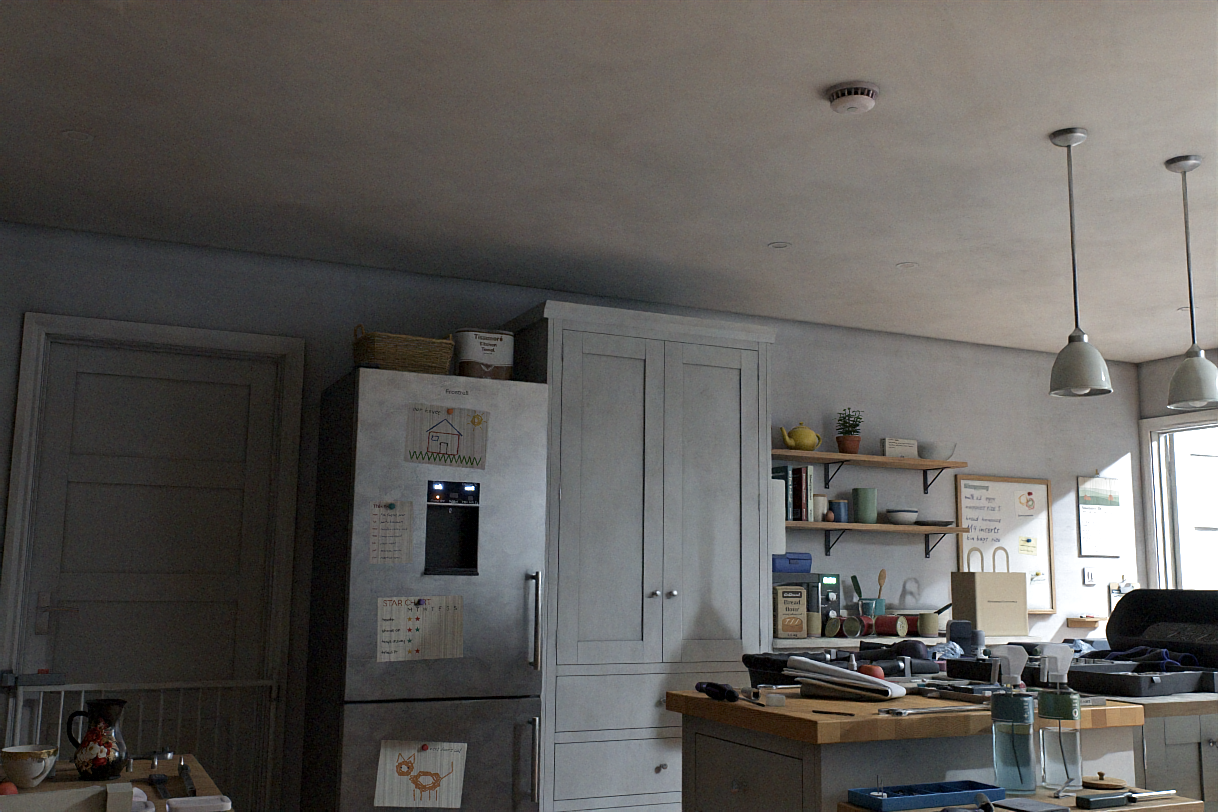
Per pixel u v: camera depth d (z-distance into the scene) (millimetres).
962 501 5915
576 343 4448
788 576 4954
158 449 4409
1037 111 3100
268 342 4528
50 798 1559
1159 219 4001
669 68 2867
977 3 2526
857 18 2600
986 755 2199
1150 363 6527
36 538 4182
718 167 3552
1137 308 5293
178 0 2558
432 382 4075
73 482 4270
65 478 4248
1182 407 3417
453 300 4896
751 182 3682
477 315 4934
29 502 4108
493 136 3325
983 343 6110
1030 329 5759
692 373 4660
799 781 2095
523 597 4116
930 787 2065
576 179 3675
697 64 2843
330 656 4038
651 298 5223
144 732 4263
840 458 5372
